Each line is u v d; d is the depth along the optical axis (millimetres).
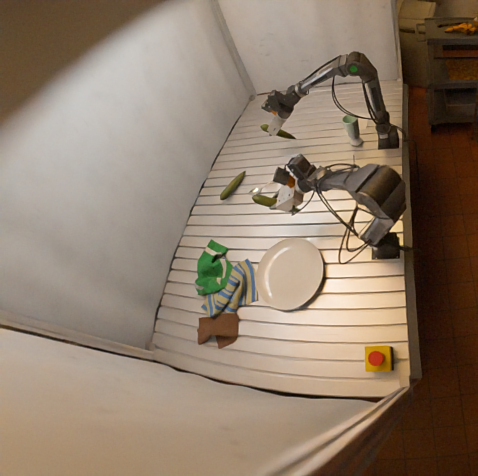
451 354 1193
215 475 84
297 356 603
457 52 3259
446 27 1741
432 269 1501
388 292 767
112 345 348
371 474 764
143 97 622
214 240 806
